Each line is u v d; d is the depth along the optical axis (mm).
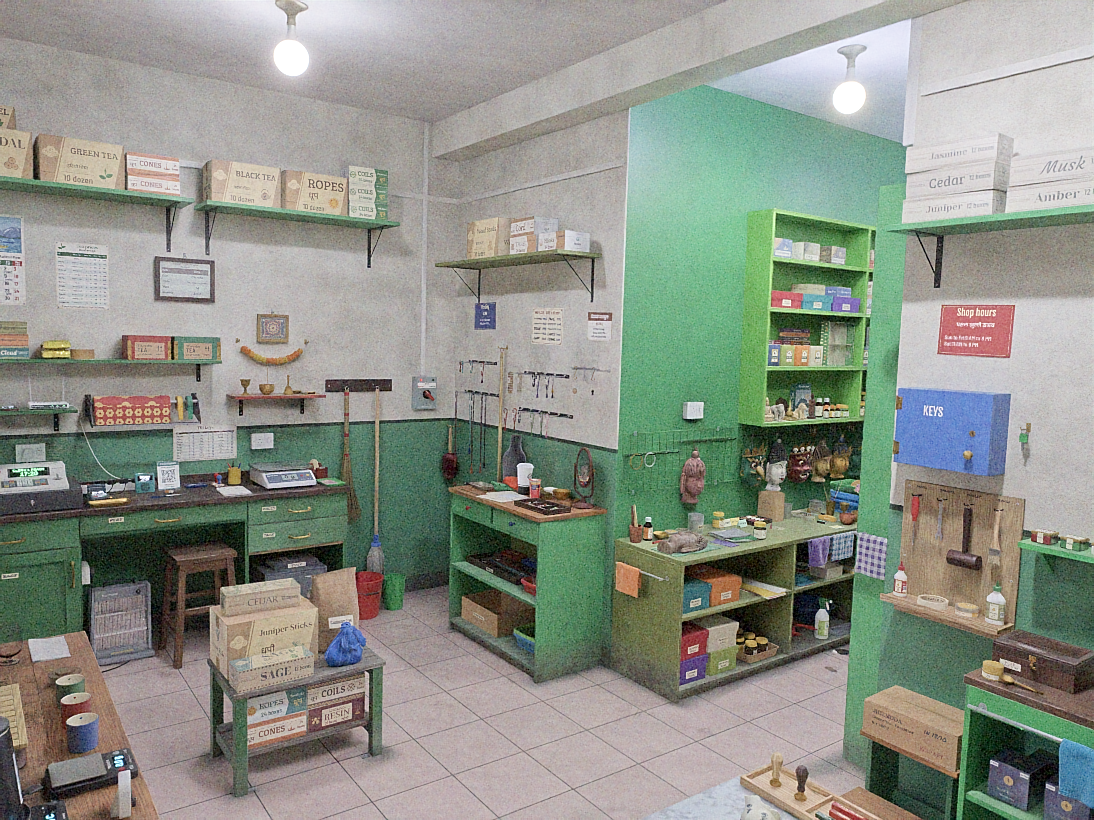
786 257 4589
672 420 4381
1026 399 2551
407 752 3360
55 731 1979
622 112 4050
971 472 2581
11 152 3720
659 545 3981
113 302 4261
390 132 5079
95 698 2160
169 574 4312
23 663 2369
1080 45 2400
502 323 5003
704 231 4396
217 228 4531
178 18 3588
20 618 3738
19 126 3955
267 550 4397
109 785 1754
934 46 2756
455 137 5007
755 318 4566
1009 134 2569
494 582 4395
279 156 4694
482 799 3035
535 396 4738
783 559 4379
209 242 4510
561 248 4115
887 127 5033
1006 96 2573
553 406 4596
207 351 4368
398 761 3287
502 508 4242
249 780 3118
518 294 4850
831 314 4829
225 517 4232
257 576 4530
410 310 5269
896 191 3148
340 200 4644
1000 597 2571
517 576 4476
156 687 3897
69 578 3834
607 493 4231
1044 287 2499
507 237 4543
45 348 3938
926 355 2811
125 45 3954
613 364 4162
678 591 3844
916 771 2886
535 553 4767
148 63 4215
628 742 3497
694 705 3871
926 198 2620
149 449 4427
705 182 4367
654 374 4273
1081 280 2416
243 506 4281
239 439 4704
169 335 4435
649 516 4344
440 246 5355
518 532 4151
